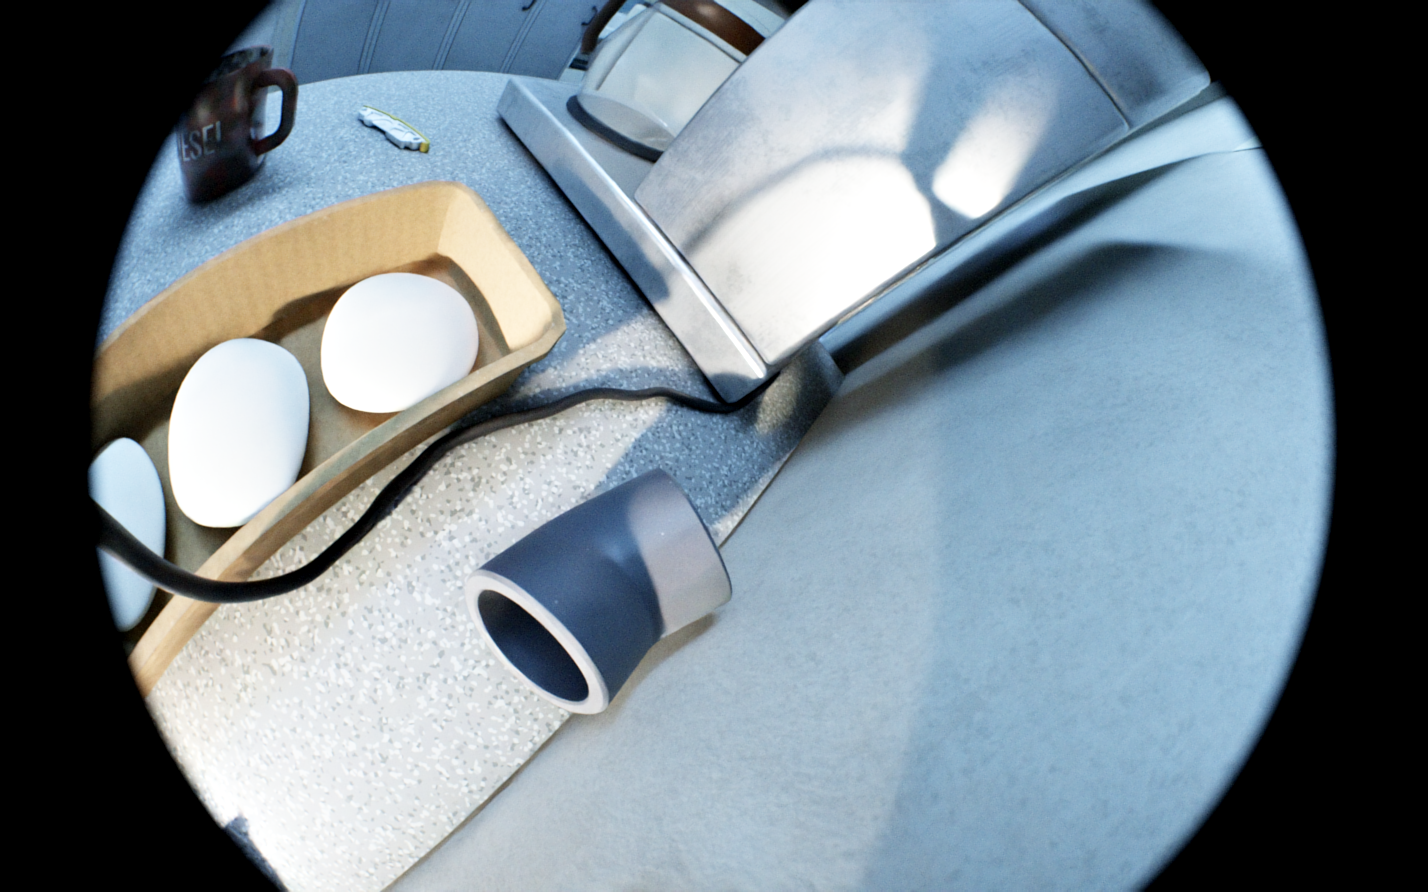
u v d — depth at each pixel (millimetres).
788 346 228
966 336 268
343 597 92
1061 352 131
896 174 144
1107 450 71
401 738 82
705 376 279
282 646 63
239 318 70
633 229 237
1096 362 101
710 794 69
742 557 206
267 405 76
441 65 639
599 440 203
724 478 251
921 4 77
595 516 128
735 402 279
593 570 109
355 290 117
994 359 189
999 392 153
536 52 858
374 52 384
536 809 84
